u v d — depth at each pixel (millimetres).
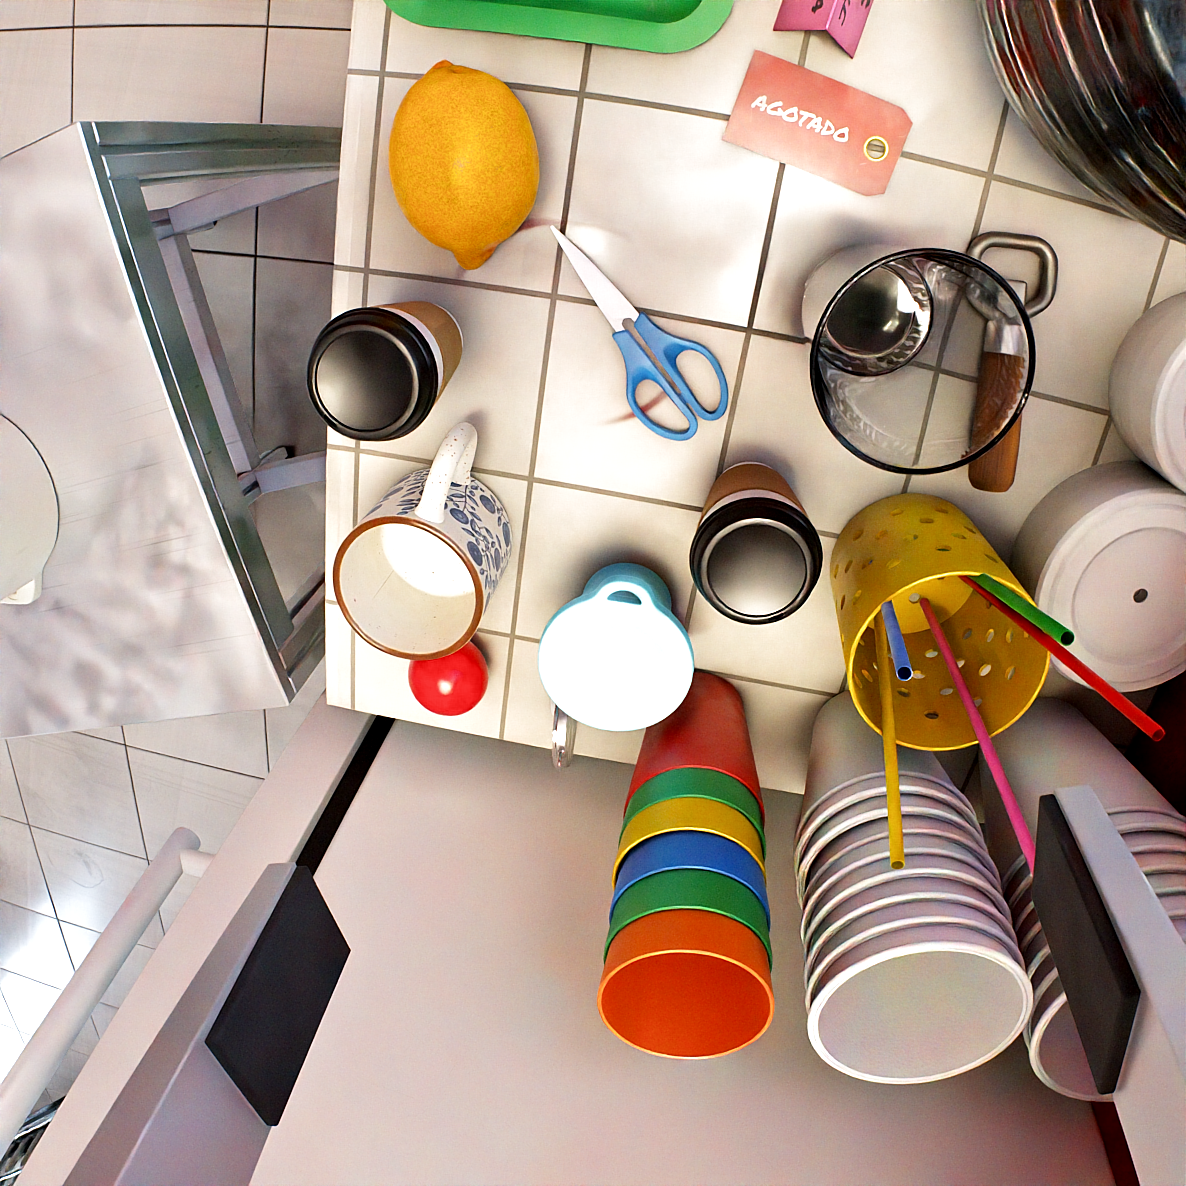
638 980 435
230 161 665
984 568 414
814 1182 399
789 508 429
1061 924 99
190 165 608
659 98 429
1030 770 499
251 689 675
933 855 412
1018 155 419
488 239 427
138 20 1117
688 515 538
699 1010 427
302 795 591
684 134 437
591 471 532
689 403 499
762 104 423
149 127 557
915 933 371
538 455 531
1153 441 428
